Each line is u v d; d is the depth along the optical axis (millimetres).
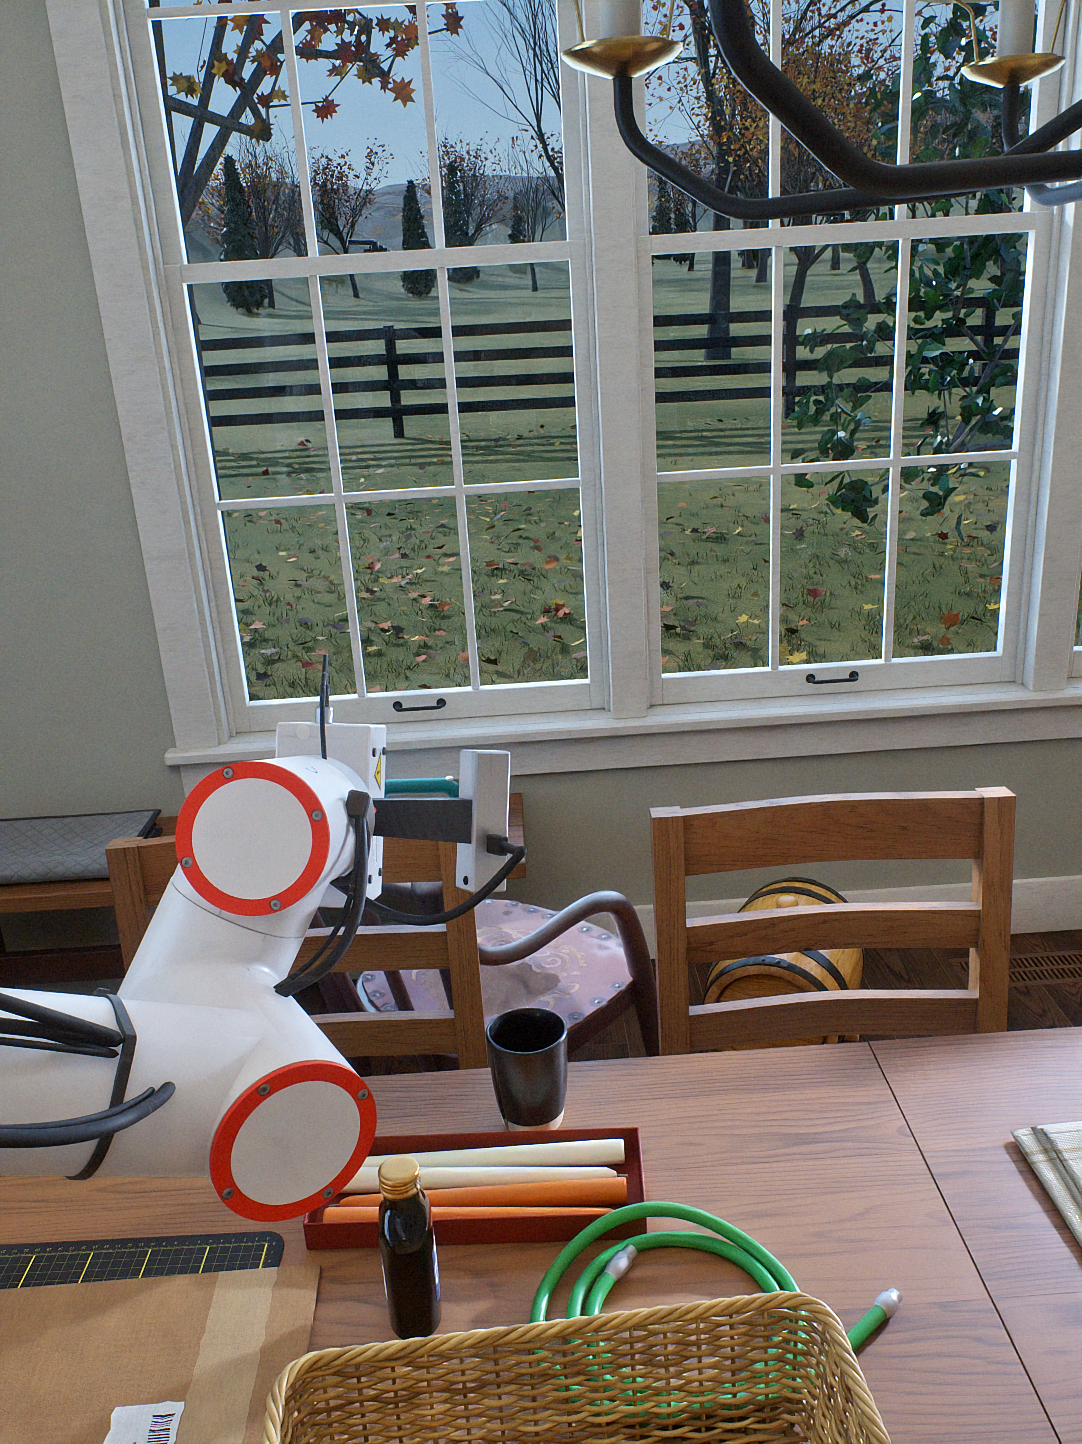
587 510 2574
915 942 1428
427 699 2710
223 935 636
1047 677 2667
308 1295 995
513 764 2690
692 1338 941
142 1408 903
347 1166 578
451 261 2394
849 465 2569
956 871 2841
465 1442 869
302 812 628
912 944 1429
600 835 2777
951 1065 1232
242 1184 549
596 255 2333
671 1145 1146
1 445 2430
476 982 1445
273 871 629
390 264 2392
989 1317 943
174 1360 941
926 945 1428
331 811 644
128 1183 1140
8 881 2401
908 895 2843
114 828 2560
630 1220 1020
